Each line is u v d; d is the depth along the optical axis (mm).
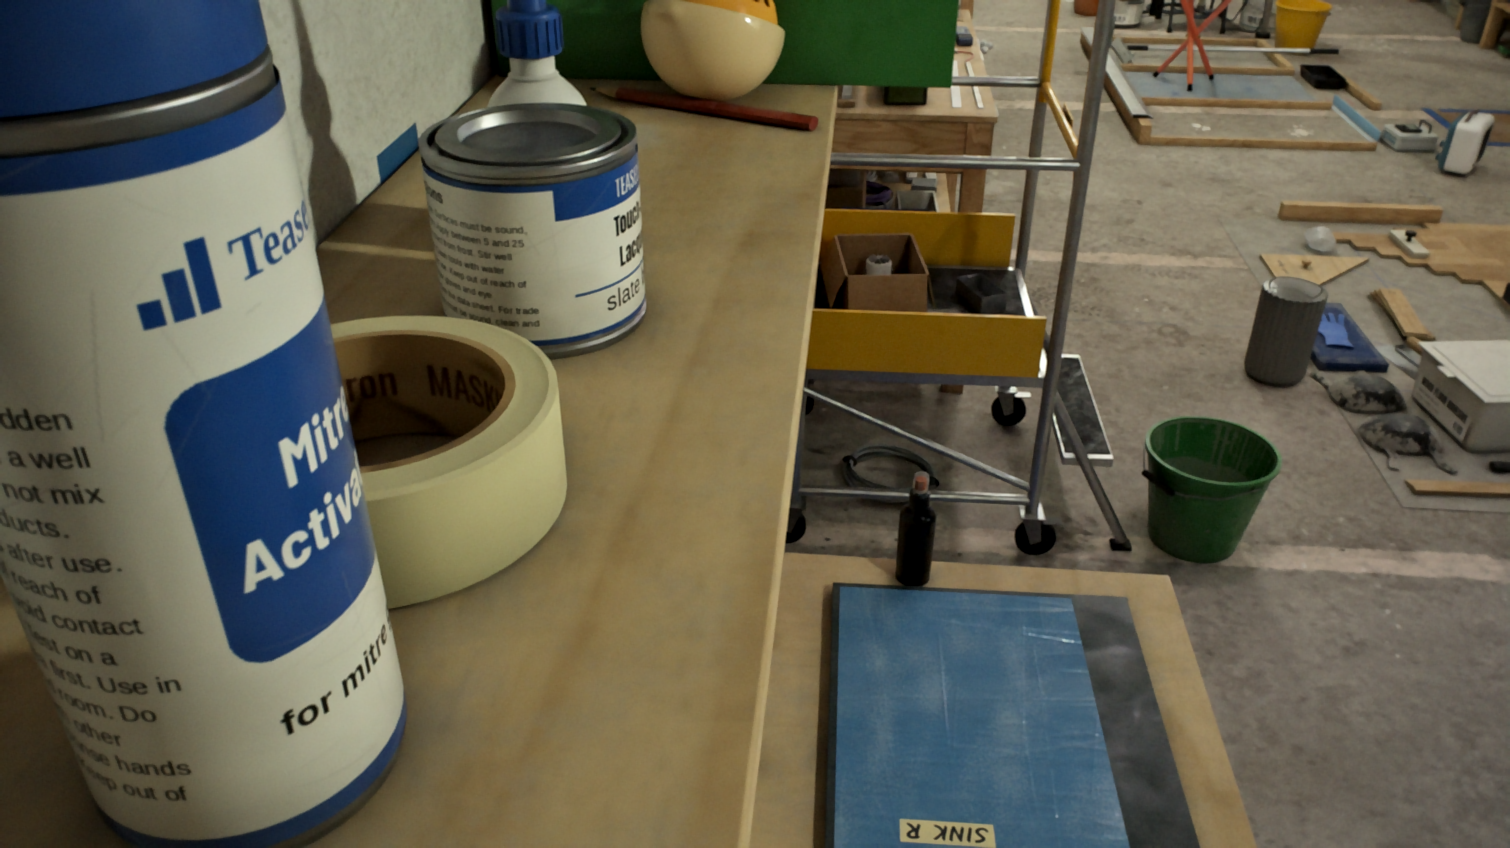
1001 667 1498
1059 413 2807
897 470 3303
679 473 371
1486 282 4312
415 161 622
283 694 229
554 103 462
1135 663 1504
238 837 240
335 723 242
